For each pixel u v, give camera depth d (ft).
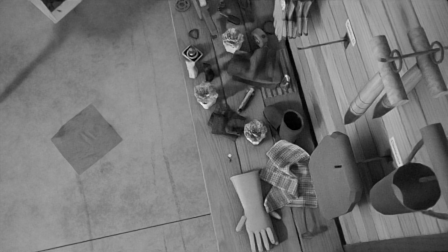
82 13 8.574
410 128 2.877
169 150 7.745
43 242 7.318
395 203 2.083
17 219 7.434
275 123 5.431
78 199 7.517
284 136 5.335
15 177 7.646
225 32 5.730
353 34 3.526
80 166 7.678
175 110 7.961
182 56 5.956
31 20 8.546
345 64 3.868
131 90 8.087
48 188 7.581
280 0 4.051
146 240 7.302
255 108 5.723
